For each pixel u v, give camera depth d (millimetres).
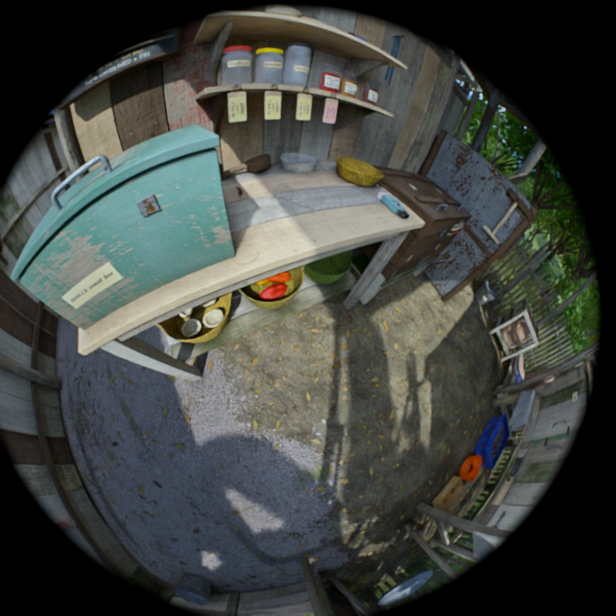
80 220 136
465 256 1111
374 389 1105
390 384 1124
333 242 464
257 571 385
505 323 1153
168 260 318
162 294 355
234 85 204
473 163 593
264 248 432
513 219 523
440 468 811
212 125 450
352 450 923
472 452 827
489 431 834
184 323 908
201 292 379
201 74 202
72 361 900
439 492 697
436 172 960
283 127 579
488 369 1206
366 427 991
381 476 832
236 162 664
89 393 838
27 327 477
